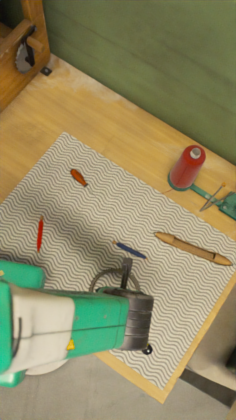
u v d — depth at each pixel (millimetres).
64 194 899
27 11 819
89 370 1487
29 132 945
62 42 954
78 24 858
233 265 853
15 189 897
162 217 892
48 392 1457
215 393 845
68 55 987
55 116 962
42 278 684
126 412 1449
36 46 805
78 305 252
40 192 897
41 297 221
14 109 963
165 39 737
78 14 829
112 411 1448
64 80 995
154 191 911
